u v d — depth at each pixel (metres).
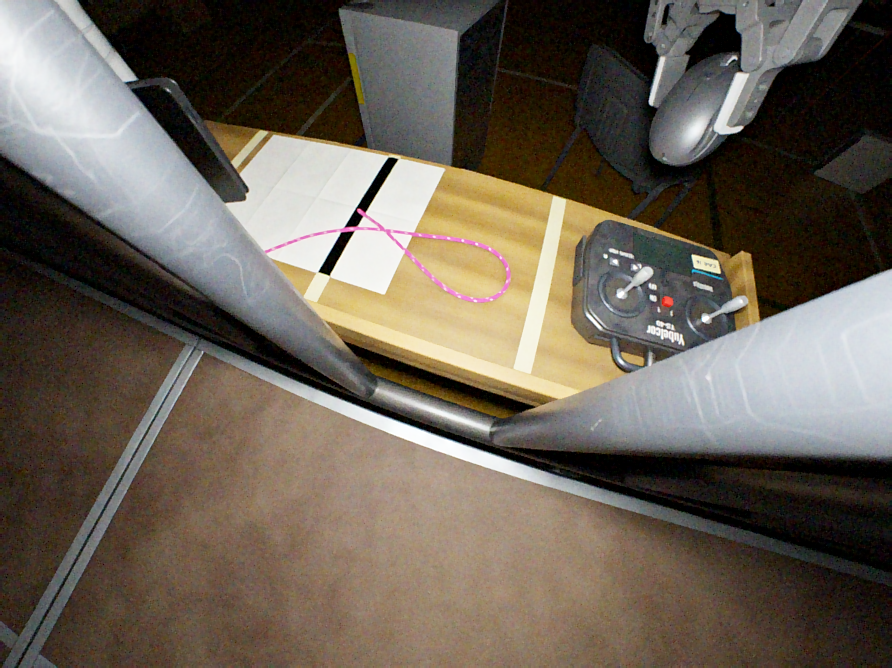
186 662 0.307
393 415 1.199
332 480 0.402
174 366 0.460
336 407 0.442
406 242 0.363
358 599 0.344
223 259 0.086
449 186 0.400
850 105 2.272
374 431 0.430
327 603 0.341
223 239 0.083
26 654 0.297
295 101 2.029
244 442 0.418
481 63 1.065
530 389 0.254
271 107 2.007
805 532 0.224
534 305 0.333
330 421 0.434
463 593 0.349
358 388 0.276
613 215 0.387
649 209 1.643
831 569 0.346
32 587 0.328
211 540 0.365
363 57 0.997
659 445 0.072
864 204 1.741
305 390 0.451
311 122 1.919
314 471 0.406
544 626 0.333
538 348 0.314
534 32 2.509
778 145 1.959
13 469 0.386
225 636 0.321
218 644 0.317
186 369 0.458
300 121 1.928
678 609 0.336
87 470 0.392
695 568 0.354
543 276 0.347
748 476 0.165
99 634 0.313
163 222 0.065
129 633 0.316
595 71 0.963
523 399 0.295
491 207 0.386
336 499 0.393
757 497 0.155
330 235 0.367
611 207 1.638
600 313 0.282
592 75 0.988
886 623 0.317
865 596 0.331
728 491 0.174
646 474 0.257
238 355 0.470
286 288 0.124
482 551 0.369
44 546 0.348
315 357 0.174
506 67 2.224
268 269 0.109
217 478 0.397
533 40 2.439
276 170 0.415
